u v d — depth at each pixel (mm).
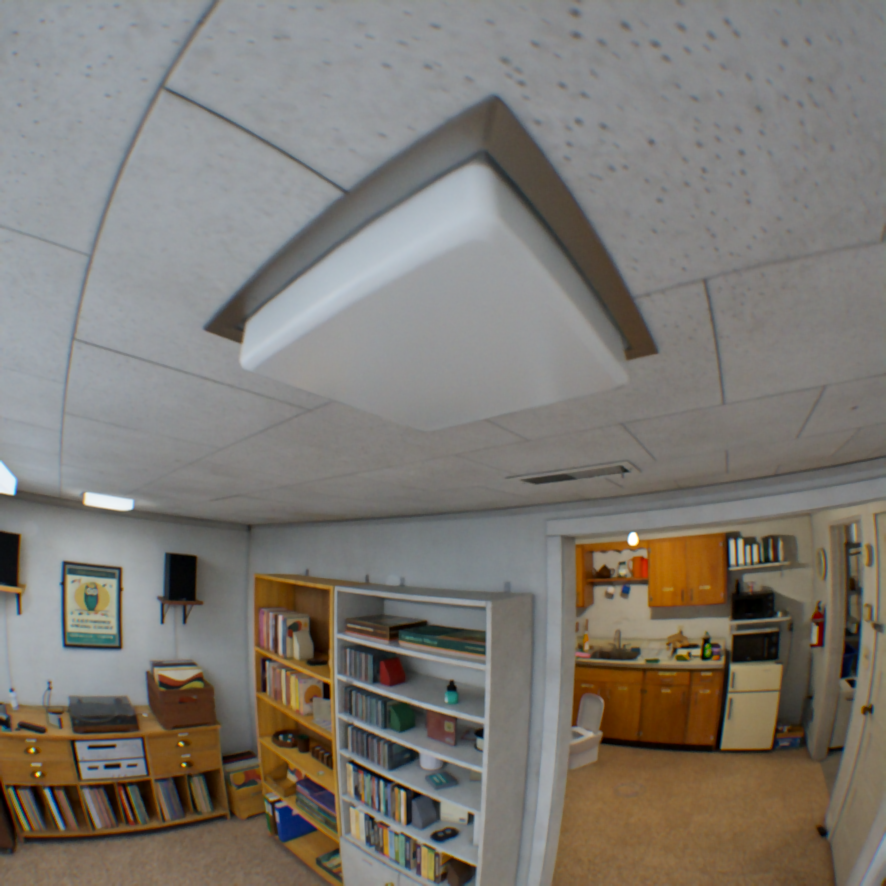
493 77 124
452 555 1745
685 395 457
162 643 2296
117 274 231
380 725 1460
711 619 3334
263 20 89
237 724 2557
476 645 1284
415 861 1219
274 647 2036
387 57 115
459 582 1695
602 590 4174
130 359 362
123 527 2249
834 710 1808
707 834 1496
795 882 732
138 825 1445
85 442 678
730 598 3256
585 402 498
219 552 2779
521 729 1288
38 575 1727
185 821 1672
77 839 1104
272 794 1919
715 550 3218
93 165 136
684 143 140
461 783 1281
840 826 835
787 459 779
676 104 119
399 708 1486
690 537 3420
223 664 2609
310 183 184
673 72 103
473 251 186
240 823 1888
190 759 1868
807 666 2535
